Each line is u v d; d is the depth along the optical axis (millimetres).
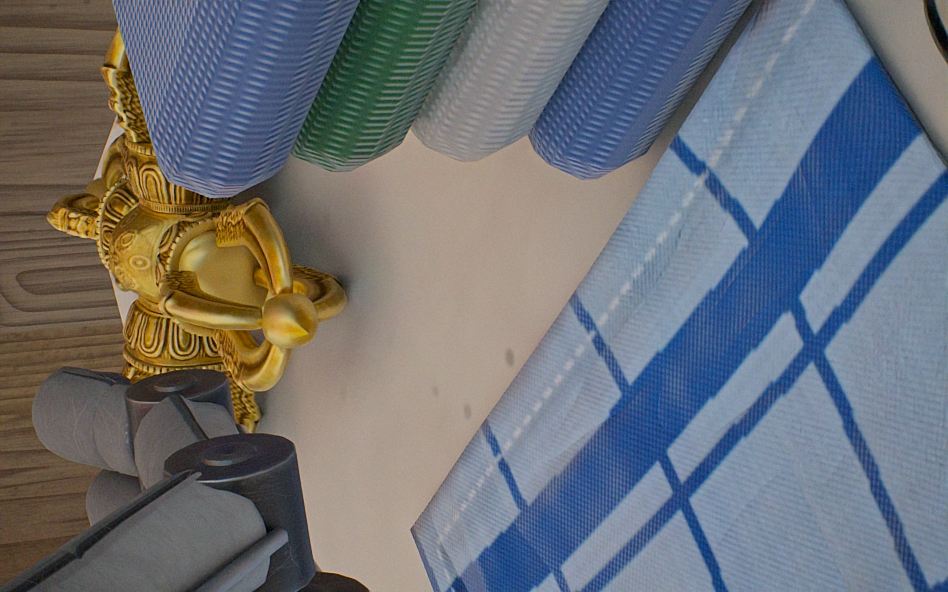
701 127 262
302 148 251
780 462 257
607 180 297
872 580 239
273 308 362
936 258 224
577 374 303
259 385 381
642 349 286
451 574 353
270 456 178
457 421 352
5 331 860
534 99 257
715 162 261
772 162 252
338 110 244
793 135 247
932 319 225
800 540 253
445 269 352
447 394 355
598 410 299
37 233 805
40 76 688
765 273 257
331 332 405
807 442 251
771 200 253
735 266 263
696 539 277
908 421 231
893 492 235
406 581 380
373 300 383
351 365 396
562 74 257
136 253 408
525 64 248
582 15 243
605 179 298
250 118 226
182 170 235
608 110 262
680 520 281
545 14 240
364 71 238
